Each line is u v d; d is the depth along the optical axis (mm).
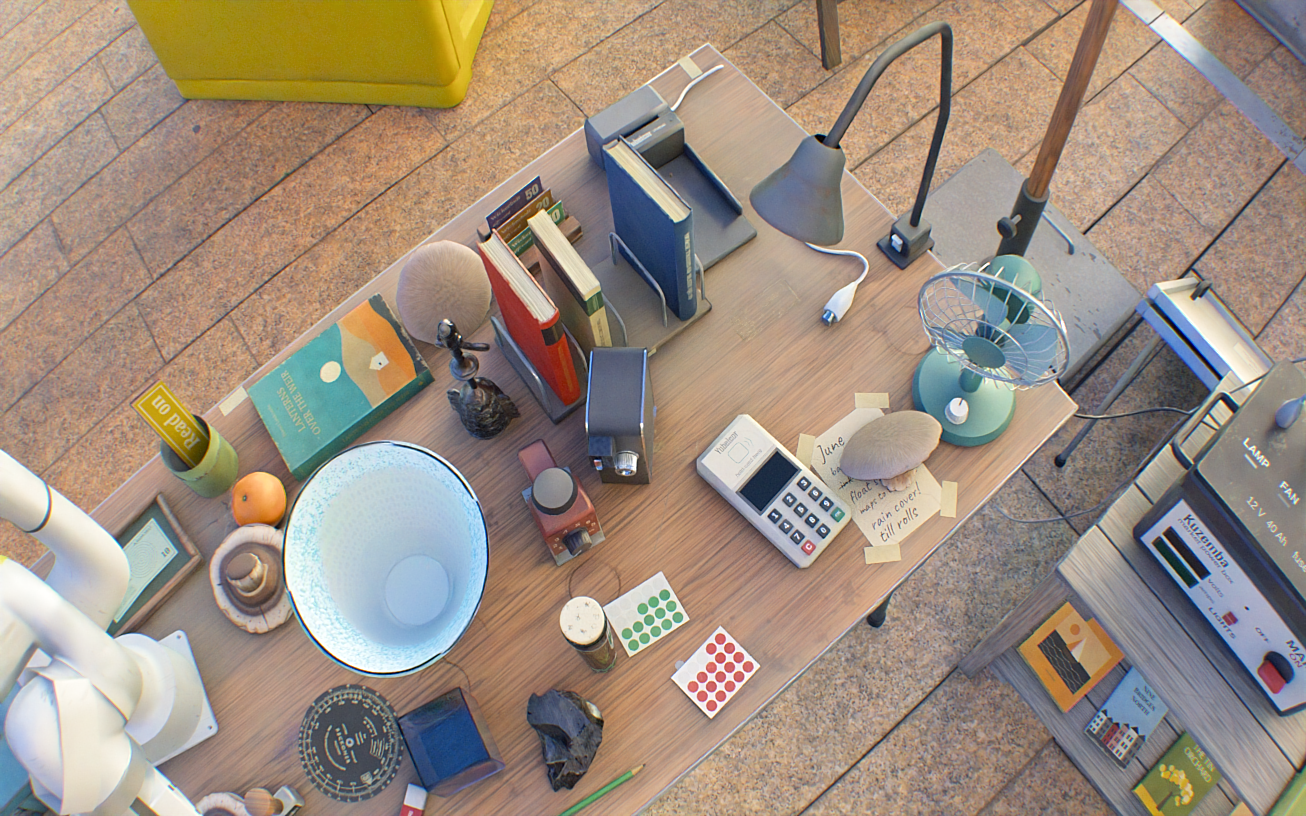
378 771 1072
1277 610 1034
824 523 1120
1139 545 1253
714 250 1274
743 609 1119
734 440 1162
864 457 1112
